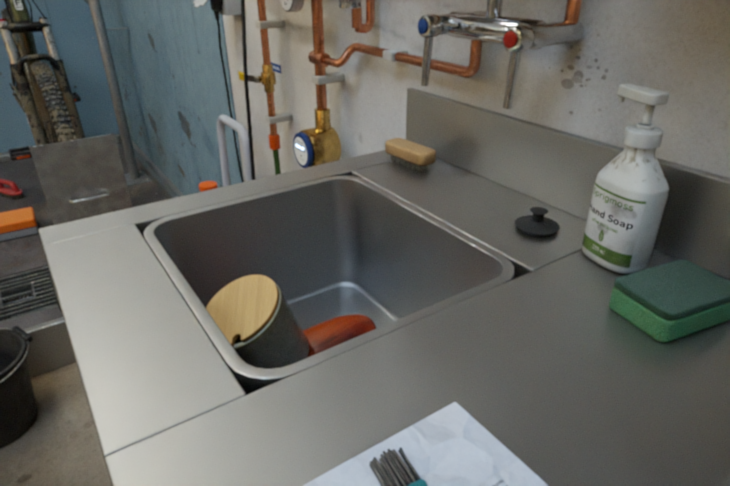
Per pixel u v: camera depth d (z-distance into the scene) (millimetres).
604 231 571
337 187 837
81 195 1611
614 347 470
